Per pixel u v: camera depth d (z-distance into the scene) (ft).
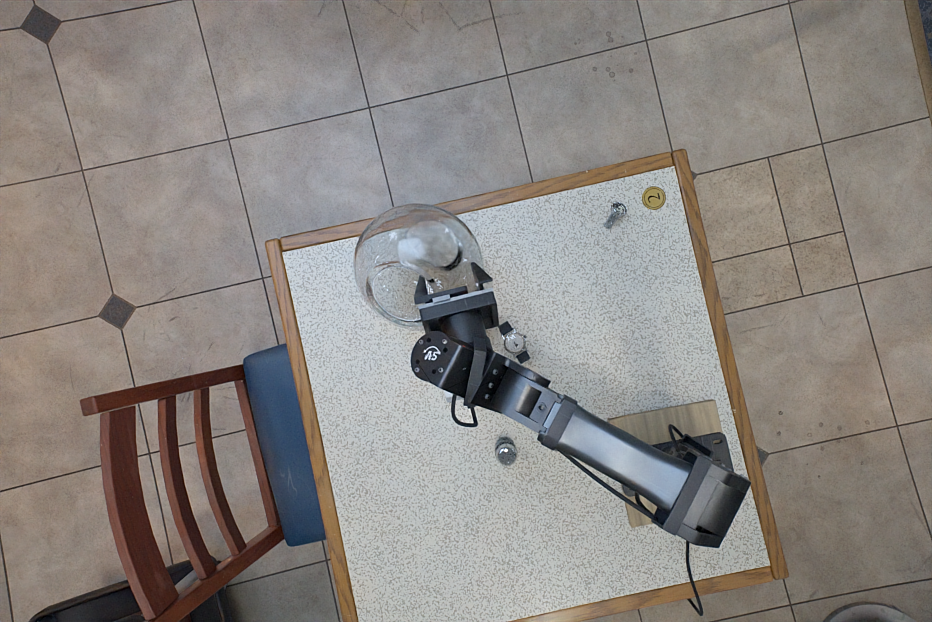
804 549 6.484
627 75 6.595
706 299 4.084
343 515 4.046
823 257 6.553
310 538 4.928
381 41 6.600
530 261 4.085
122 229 6.551
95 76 6.587
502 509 4.048
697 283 4.083
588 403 4.064
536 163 6.573
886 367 6.528
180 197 6.560
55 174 6.563
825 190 6.569
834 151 6.579
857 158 6.577
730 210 6.563
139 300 6.534
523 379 2.687
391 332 4.073
